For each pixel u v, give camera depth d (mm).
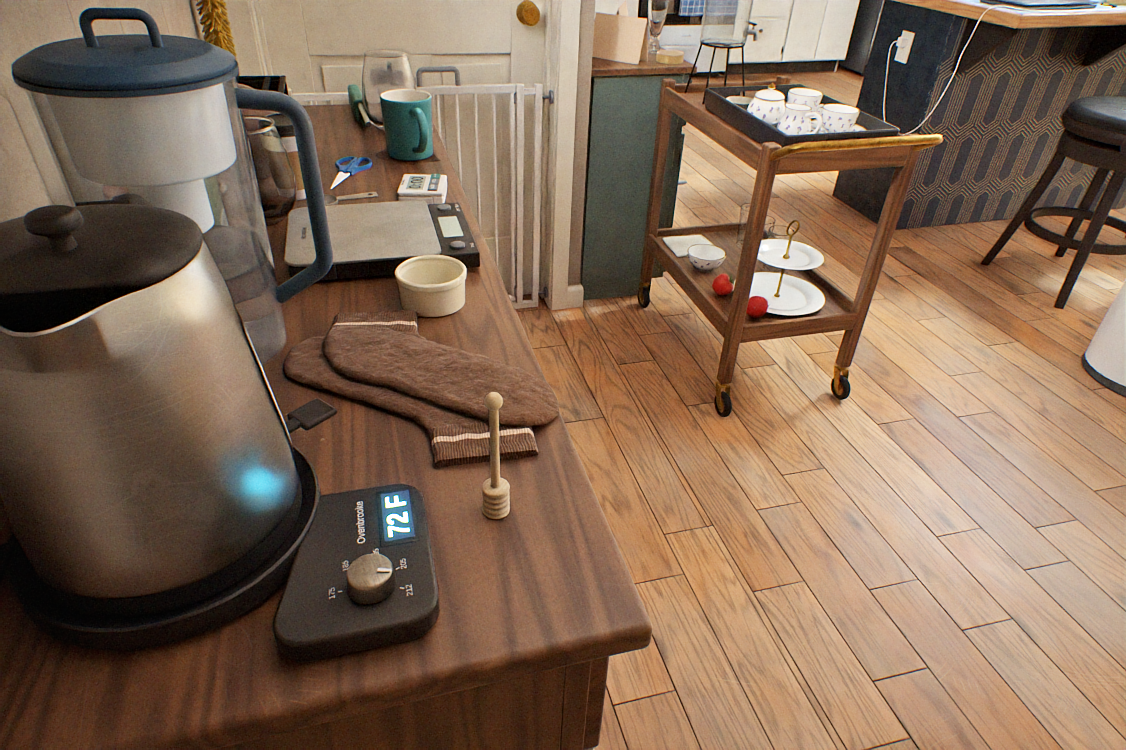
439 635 453
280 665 433
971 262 3004
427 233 881
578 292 2547
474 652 444
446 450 585
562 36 2051
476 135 2183
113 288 363
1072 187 3397
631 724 1318
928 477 1900
